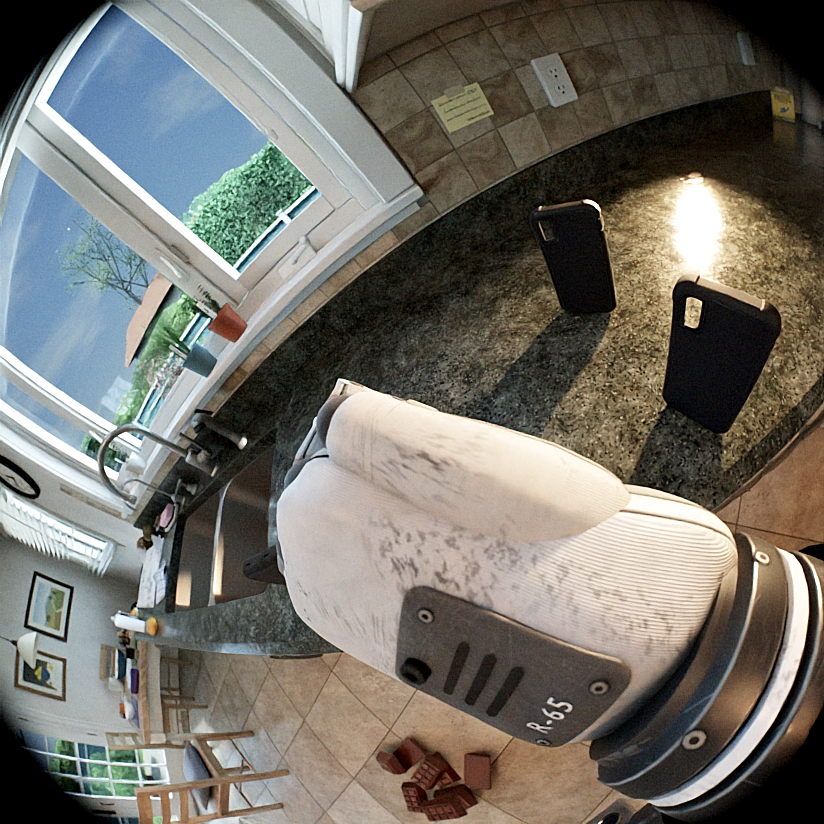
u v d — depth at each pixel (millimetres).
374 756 793
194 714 1428
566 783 429
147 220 412
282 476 565
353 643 57
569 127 398
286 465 576
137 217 395
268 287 630
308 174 474
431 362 476
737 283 222
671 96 288
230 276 589
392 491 54
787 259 170
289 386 762
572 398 310
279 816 621
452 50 273
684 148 369
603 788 350
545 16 198
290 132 395
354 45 149
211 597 590
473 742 693
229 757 1028
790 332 159
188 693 1614
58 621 1043
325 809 631
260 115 348
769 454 155
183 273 525
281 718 1105
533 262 461
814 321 135
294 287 552
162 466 877
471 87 334
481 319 461
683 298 139
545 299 404
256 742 1050
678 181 344
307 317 644
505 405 358
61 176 210
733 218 245
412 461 52
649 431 241
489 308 463
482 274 524
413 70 301
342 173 483
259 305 656
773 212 191
